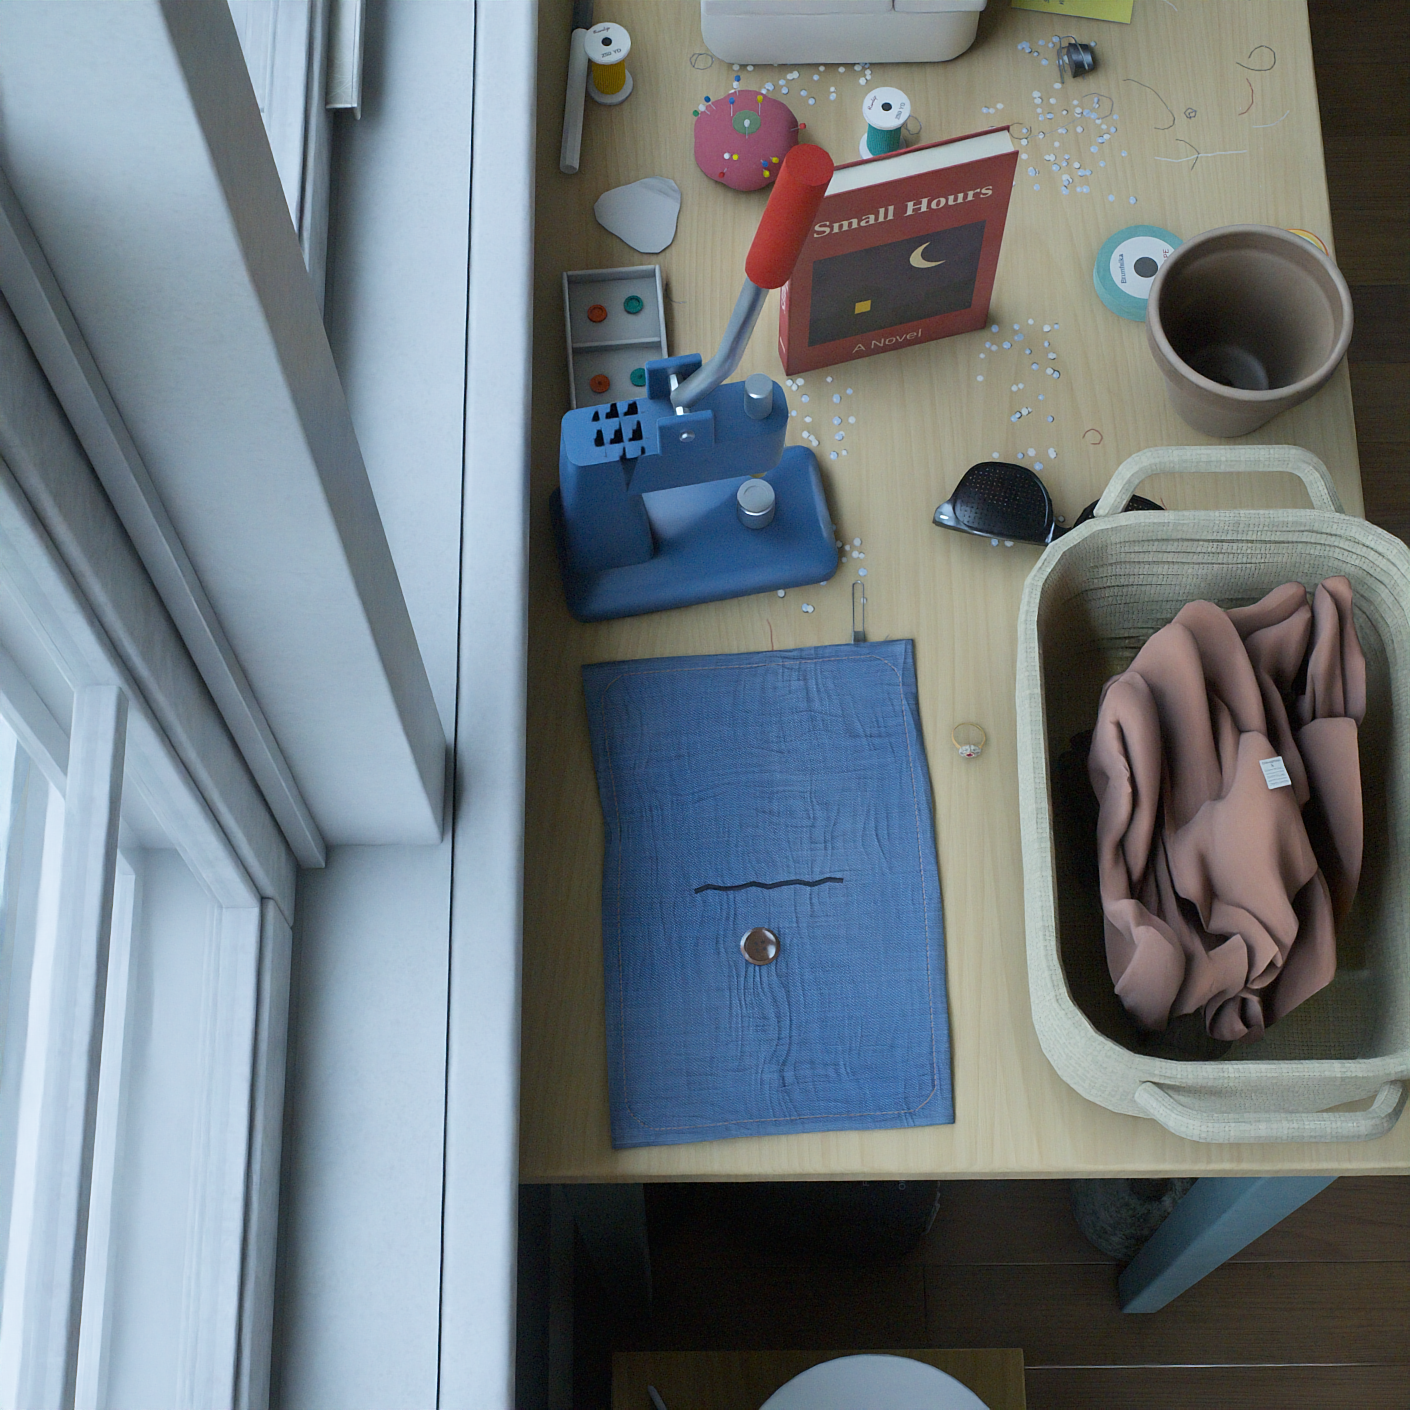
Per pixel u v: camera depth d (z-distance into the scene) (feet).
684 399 4.333
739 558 4.805
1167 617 4.634
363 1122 4.117
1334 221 7.962
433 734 4.164
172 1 2.195
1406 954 4.354
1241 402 4.638
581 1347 6.758
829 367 5.023
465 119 4.800
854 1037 4.534
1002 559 4.869
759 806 4.685
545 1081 4.517
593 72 5.198
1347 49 8.190
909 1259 6.830
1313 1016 4.511
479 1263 4.034
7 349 2.546
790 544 4.814
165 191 2.412
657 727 4.743
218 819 3.694
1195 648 4.184
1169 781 4.264
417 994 4.193
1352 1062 4.003
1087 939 4.567
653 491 4.548
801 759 4.725
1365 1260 6.814
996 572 4.859
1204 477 4.925
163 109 2.287
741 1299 6.797
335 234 4.721
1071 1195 6.713
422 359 4.617
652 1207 6.889
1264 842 4.046
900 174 4.461
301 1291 4.022
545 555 4.885
